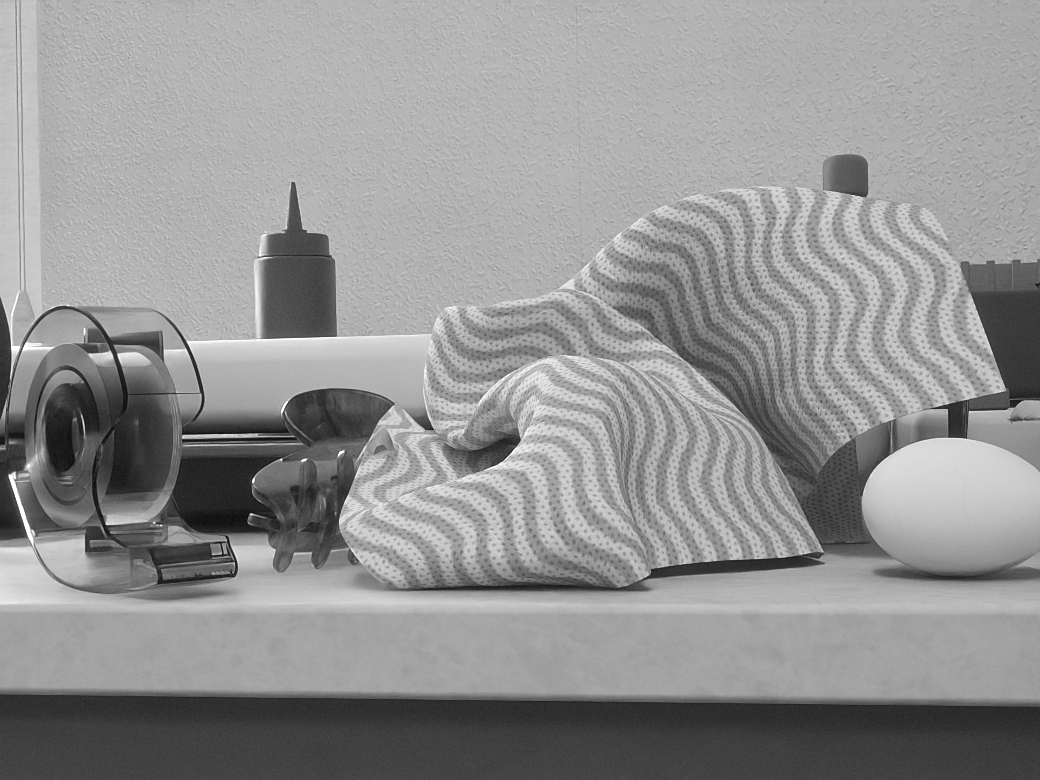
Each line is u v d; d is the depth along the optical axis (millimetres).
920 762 473
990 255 1162
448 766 499
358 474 571
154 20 1279
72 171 1290
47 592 522
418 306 1238
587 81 1216
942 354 547
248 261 1263
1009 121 1160
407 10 1241
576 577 495
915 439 681
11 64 1422
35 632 492
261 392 788
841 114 1182
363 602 477
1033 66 1158
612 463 504
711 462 545
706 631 455
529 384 543
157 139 1277
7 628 493
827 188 923
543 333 591
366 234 1246
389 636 472
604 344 596
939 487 493
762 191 587
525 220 1223
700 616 455
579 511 489
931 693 444
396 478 575
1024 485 492
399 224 1241
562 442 504
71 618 490
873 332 555
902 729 474
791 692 451
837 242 569
